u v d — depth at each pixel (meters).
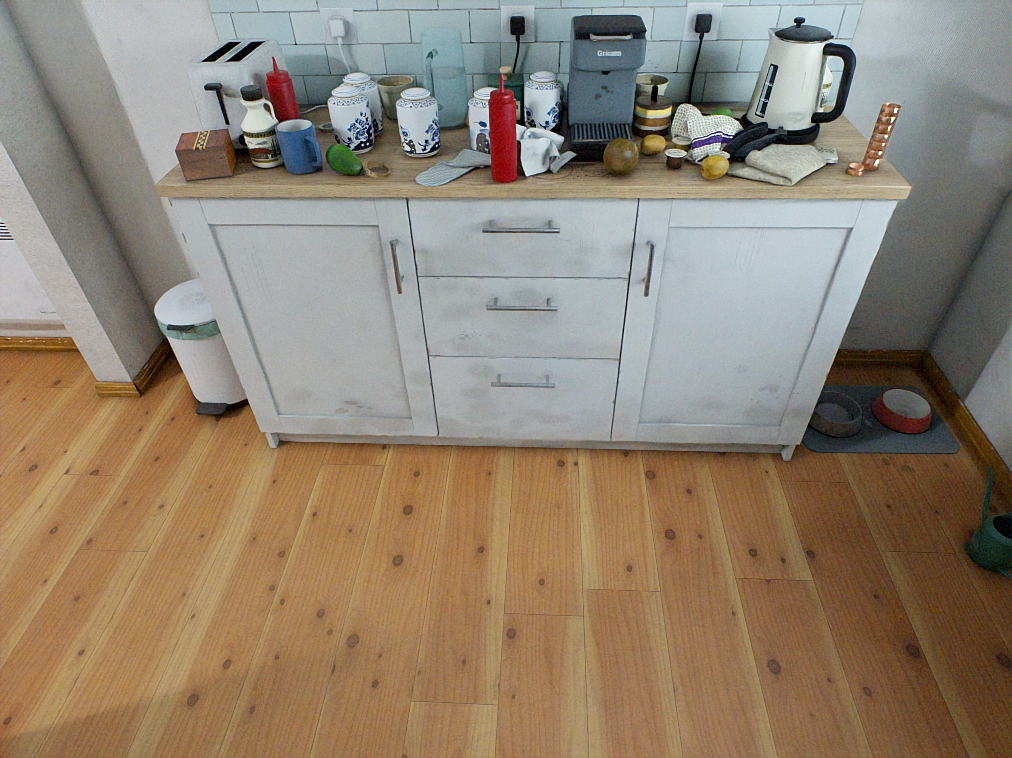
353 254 1.509
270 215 1.445
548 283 1.524
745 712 1.387
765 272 1.483
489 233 1.446
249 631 1.551
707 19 1.545
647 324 1.587
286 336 1.684
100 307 2.004
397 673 1.467
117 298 2.083
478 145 1.443
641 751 1.334
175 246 2.081
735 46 1.603
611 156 1.334
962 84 1.640
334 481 1.895
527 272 1.507
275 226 1.472
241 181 1.400
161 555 1.717
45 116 1.771
